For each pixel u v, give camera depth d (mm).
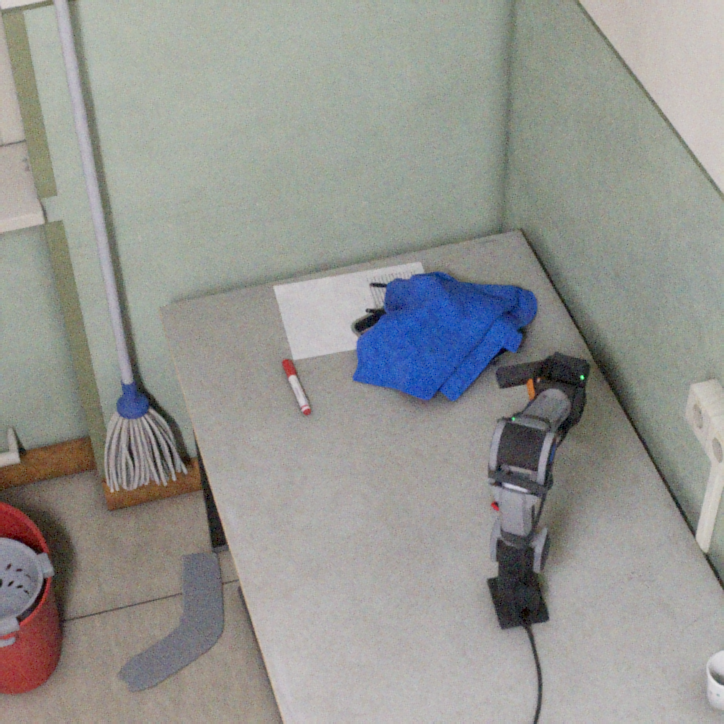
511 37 2961
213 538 3427
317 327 2934
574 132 2746
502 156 3176
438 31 2911
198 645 3279
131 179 2946
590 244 2799
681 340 2480
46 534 3514
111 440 3322
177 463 3381
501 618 2441
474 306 2855
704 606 2452
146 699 3193
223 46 2797
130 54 2751
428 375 2758
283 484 2662
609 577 2501
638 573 2505
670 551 2534
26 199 2917
